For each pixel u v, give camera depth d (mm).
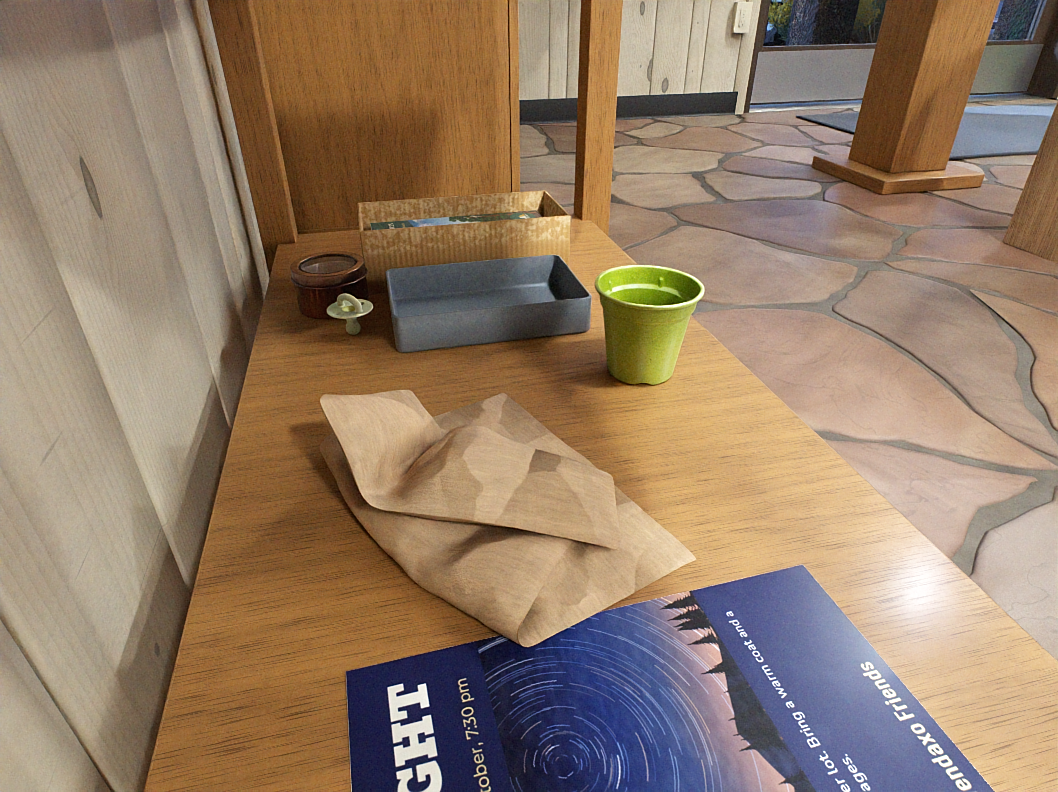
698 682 339
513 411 553
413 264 761
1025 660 351
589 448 512
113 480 401
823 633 364
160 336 517
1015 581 681
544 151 2436
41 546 314
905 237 1610
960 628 368
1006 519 764
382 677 342
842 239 1590
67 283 379
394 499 407
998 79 3499
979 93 3516
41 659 304
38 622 304
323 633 367
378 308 734
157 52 608
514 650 356
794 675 342
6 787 267
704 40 2904
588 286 786
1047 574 689
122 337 443
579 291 695
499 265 754
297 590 393
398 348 640
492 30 1239
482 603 364
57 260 371
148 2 601
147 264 509
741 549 420
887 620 373
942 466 843
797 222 1704
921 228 1669
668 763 304
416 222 833
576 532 411
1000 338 1145
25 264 333
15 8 357
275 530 436
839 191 1956
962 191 1951
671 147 2489
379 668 347
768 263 1455
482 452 433
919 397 983
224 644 361
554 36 2753
